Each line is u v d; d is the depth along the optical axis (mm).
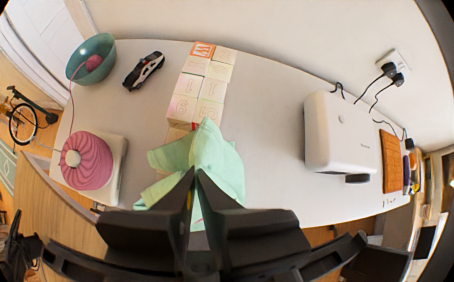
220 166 178
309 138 288
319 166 251
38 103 744
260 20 274
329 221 295
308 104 303
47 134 824
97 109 264
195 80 179
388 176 349
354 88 399
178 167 166
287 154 312
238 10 257
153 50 317
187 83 177
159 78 303
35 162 219
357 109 284
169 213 53
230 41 349
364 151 260
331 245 59
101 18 241
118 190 232
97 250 191
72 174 150
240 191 208
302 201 295
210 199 78
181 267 61
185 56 326
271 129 318
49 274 112
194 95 175
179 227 62
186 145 183
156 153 163
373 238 650
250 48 363
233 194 165
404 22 102
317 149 258
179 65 318
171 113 166
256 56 360
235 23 293
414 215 457
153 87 296
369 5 134
